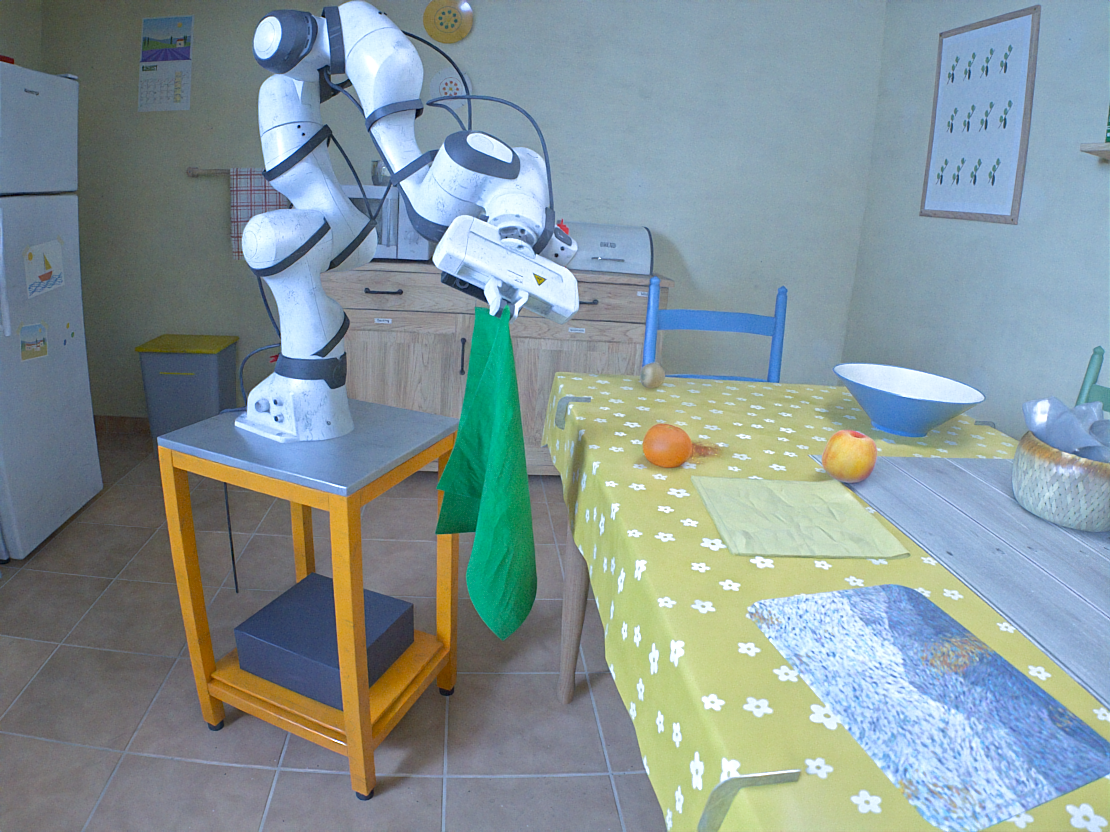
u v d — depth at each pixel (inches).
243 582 72.71
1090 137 64.72
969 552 27.14
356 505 39.78
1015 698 17.64
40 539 70.77
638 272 102.85
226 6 94.33
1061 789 13.99
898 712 17.29
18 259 64.23
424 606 72.25
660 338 101.29
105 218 101.76
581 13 101.15
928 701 17.71
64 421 76.47
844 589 23.97
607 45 103.10
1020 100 75.02
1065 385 70.32
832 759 15.67
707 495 31.30
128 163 99.67
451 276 37.13
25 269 65.78
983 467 38.23
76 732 46.99
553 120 105.91
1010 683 18.36
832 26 105.18
